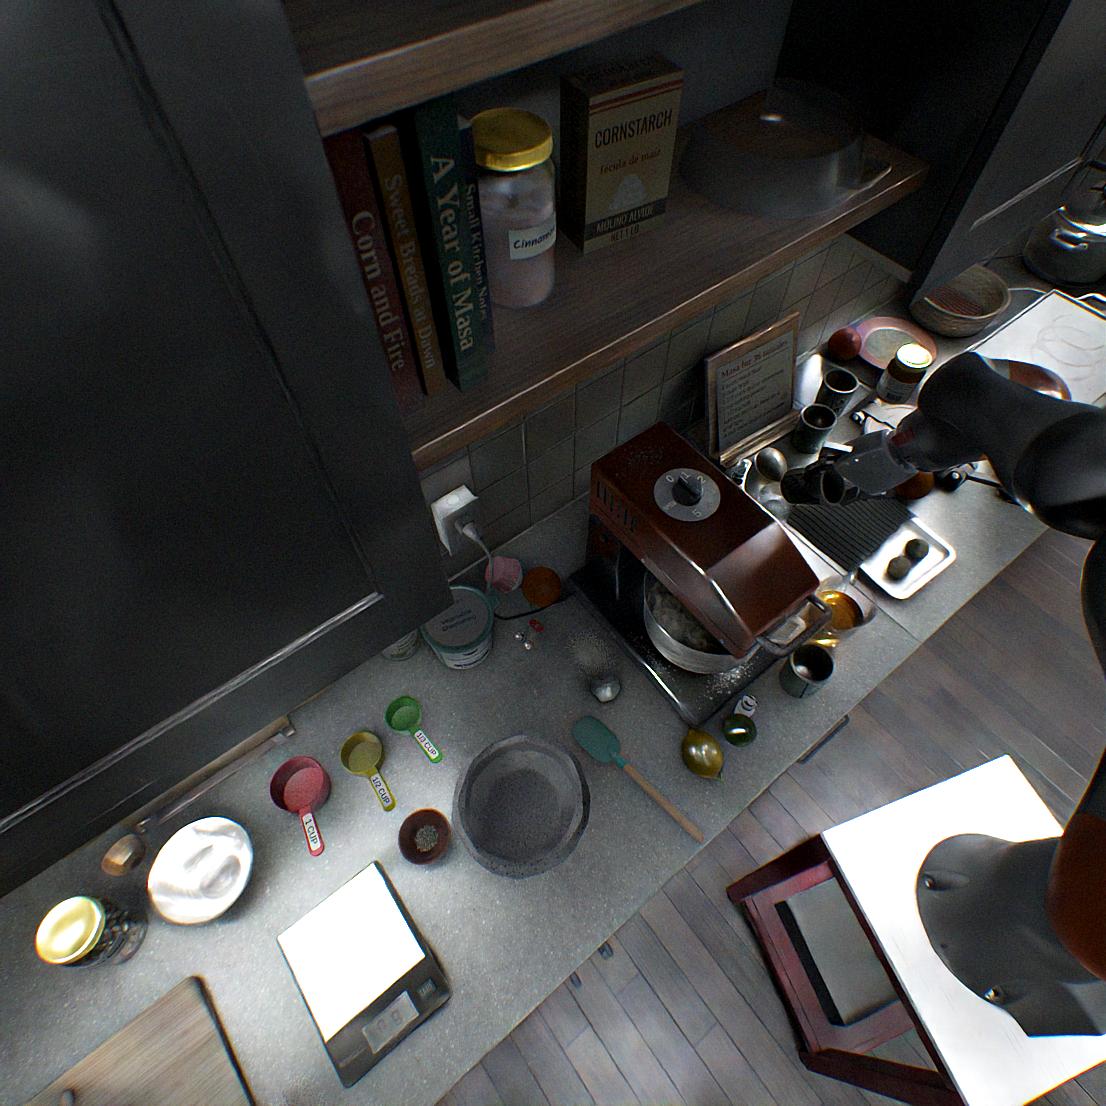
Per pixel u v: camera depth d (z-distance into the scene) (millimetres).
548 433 1210
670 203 826
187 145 294
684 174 861
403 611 666
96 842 1079
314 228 353
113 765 547
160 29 264
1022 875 940
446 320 585
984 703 2132
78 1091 901
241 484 444
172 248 324
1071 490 743
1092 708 2125
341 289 386
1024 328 1669
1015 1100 967
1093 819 749
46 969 988
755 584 934
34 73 256
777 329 1398
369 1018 934
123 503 399
